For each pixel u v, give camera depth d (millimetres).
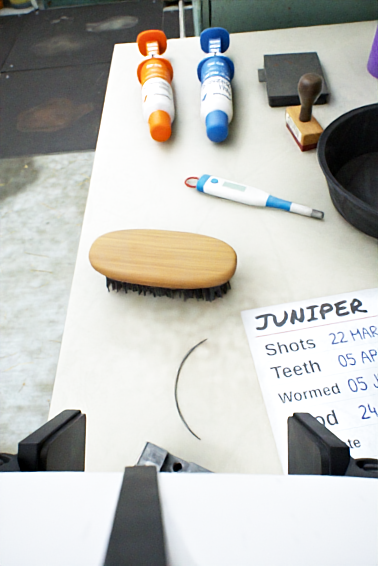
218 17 634
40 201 1781
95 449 270
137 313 331
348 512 54
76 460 128
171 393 289
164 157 450
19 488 62
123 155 458
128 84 551
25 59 2589
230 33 654
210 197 406
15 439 1173
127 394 291
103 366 305
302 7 627
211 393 287
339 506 56
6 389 1267
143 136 477
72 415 129
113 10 2953
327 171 345
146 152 458
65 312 1423
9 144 2041
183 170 434
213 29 547
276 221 380
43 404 1229
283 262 351
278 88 488
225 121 438
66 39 2720
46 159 1959
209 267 306
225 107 447
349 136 400
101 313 334
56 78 2411
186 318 325
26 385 1270
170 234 329
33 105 2247
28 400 1240
